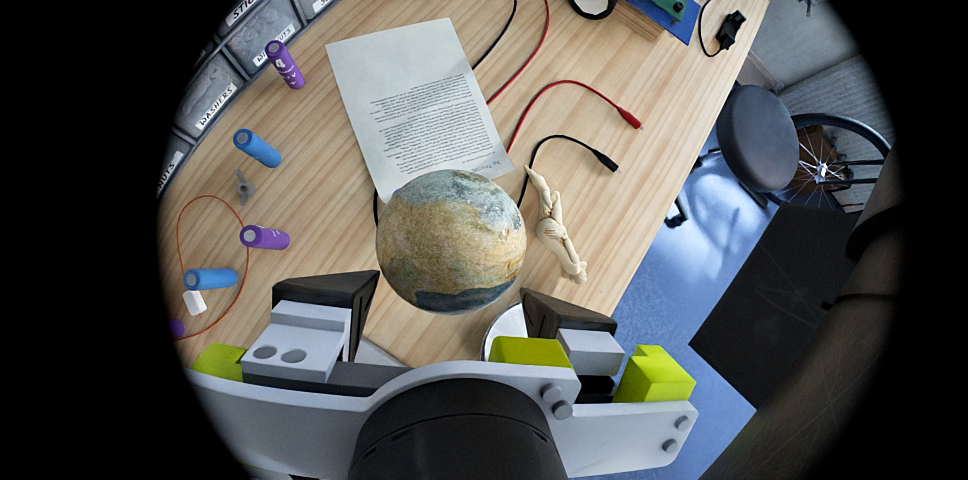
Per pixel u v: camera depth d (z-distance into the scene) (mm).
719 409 1418
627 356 1296
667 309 1374
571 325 127
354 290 111
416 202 138
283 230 305
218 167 289
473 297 145
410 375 80
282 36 298
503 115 386
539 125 399
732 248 1520
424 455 58
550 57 412
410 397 74
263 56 293
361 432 75
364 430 73
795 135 920
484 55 382
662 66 468
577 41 427
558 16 423
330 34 333
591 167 415
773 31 1336
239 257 290
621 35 451
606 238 412
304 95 321
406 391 77
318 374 80
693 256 1442
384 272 147
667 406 105
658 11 416
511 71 394
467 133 368
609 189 420
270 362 77
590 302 397
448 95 364
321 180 320
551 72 411
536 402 88
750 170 840
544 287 381
